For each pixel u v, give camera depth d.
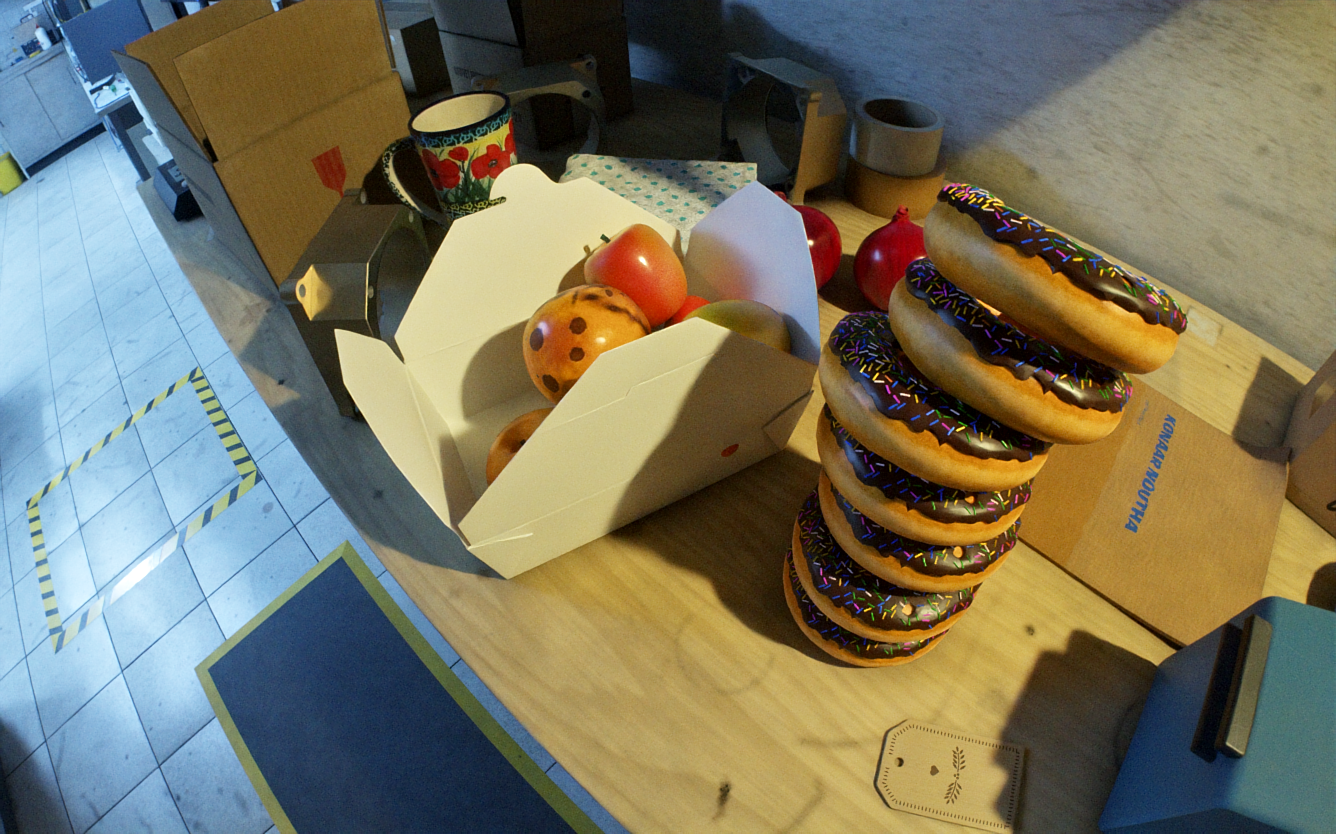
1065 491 0.382
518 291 0.413
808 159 0.559
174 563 1.376
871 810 0.278
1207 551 0.342
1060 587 0.343
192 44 0.537
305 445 0.449
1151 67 0.426
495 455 0.353
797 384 0.350
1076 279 0.160
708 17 0.734
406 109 0.544
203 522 1.455
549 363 0.340
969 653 0.325
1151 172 0.486
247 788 1.035
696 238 0.437
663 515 0.396
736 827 0.278
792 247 0.353
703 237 0.429
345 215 0.415
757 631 0.344
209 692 1.161
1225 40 0.364
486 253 0.385
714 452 0.367
